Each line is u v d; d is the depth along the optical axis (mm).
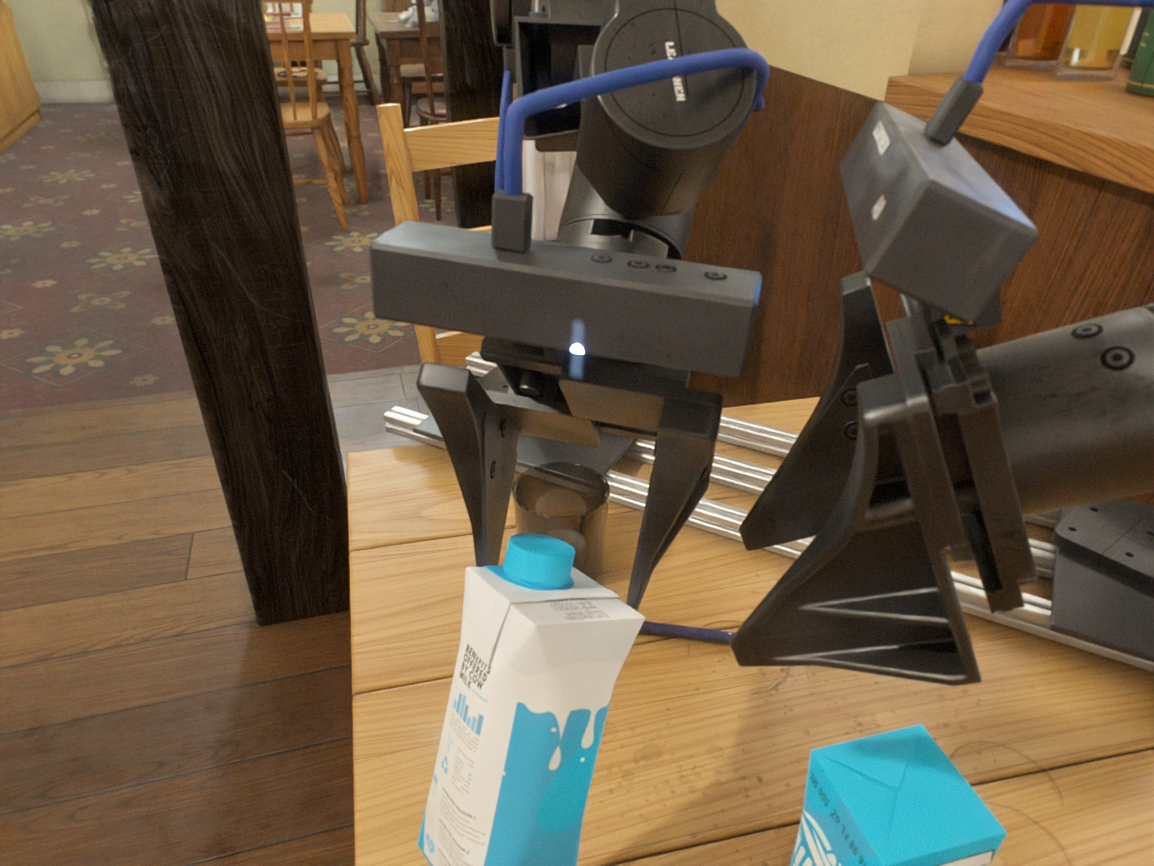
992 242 198
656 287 255
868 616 272
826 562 266
